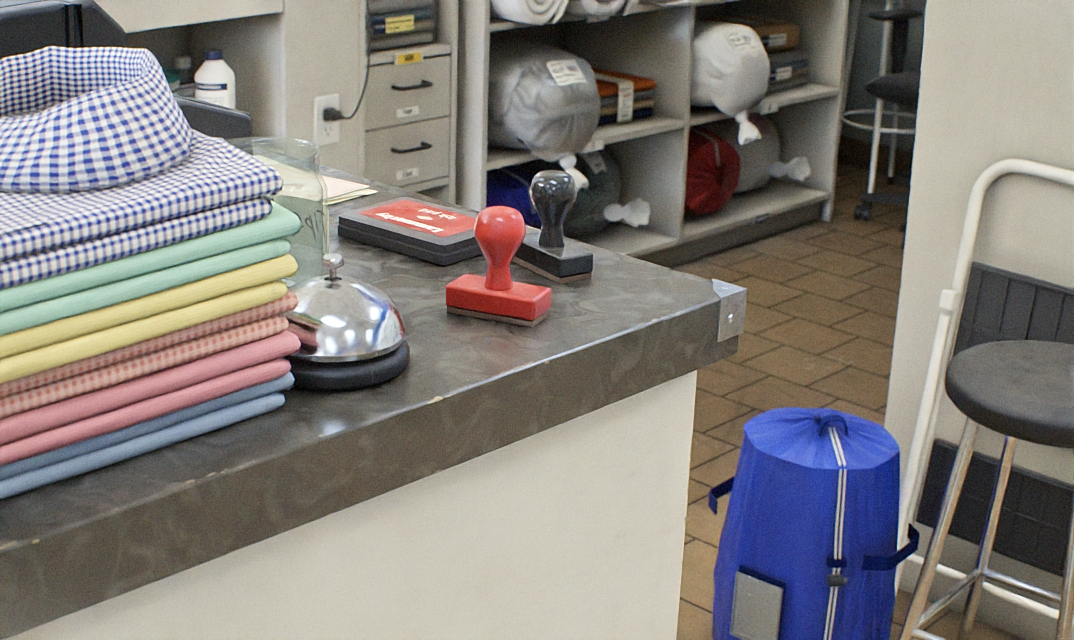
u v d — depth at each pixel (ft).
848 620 7.876
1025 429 6.619
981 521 8.168
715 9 16.934
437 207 3.697
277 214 2.550
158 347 2.443
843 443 7.836
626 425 3.216
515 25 12.521
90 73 2.791
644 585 3.422
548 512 3.103
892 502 7.873
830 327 13.551
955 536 8.297
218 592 2.523
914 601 7.356
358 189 4.001
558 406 2.985
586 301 3.246
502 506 2.994
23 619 2.211
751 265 15.186
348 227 3.617
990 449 8.510
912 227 8.561
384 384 2.790
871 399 12.006
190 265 2.431
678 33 14.256
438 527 2.876
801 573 7.795
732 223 15.430
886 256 15.611
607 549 3.283
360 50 11.470
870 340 13.265
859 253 15.679
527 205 13.467
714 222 15.395
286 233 2.554
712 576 9.311
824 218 16.772
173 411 2.480
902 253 15.729
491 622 3.064
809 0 16.239
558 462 3.084
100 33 4.030
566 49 15.290
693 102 14.689
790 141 16.856
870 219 16.904
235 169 2.504
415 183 12.422
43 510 2.278
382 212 3.642
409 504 2.803
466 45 12.453
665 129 14.273
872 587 7.906
